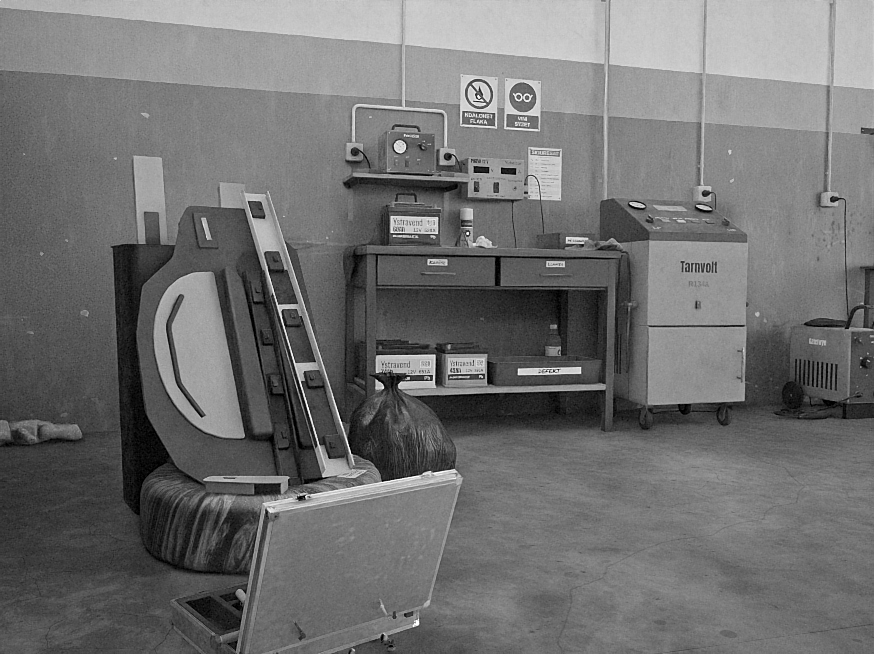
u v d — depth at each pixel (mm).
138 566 2008
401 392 2587
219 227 2526
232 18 3848
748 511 2543
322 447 2188
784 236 4787
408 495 1484
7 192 3615
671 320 3872
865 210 4943
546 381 3813
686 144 4572
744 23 4638
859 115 4896
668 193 4555
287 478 2002
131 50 3730
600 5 4380
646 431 3903
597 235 4444
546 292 4375
